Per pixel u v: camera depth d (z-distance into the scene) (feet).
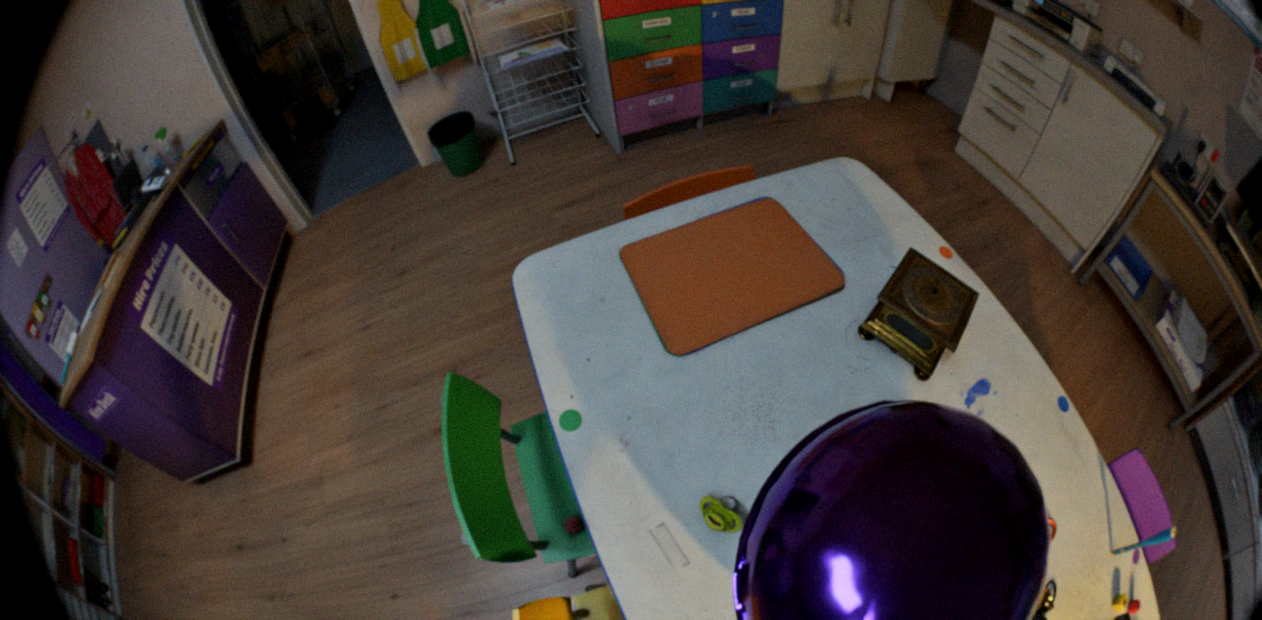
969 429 0.985
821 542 0.890
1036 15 3.319
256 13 7.643
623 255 2.238
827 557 0.857
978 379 1.673
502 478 2.012
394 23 4.415
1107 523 1.058
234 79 8.202
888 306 1.619
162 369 2.218
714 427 1.686
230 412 3.292
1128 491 1.265
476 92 6.082
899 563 0.769
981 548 0.724
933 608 0.678
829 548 0.868
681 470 1.590
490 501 1.788
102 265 2.642
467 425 1.935
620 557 1.399
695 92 5.780
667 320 1.980
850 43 5.902
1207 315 2.348
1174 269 3.032
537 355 1.940
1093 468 1.258
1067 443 1.380
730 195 2.508
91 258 2.252
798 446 1.278
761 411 1.710
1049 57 3.279
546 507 2.309
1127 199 2.950
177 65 2.410
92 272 2.296
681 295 2.059
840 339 1.879
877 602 0.737
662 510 1.501
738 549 1.120
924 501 0.843
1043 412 1.507
